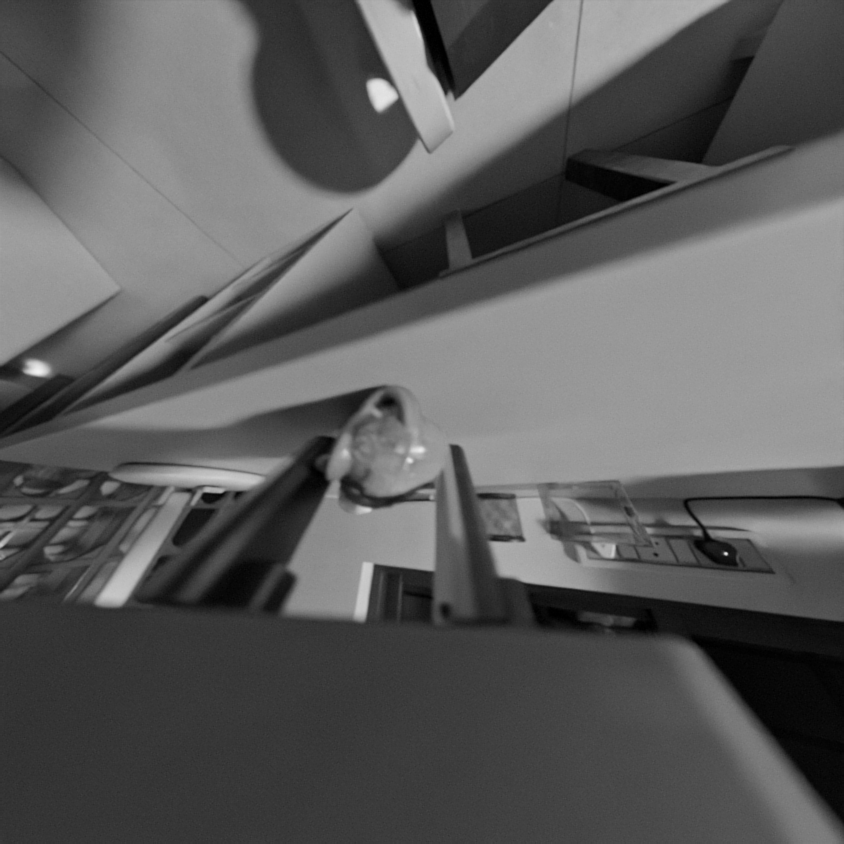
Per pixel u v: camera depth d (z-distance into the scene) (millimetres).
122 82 350
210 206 491
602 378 62
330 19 301
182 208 496
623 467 171
